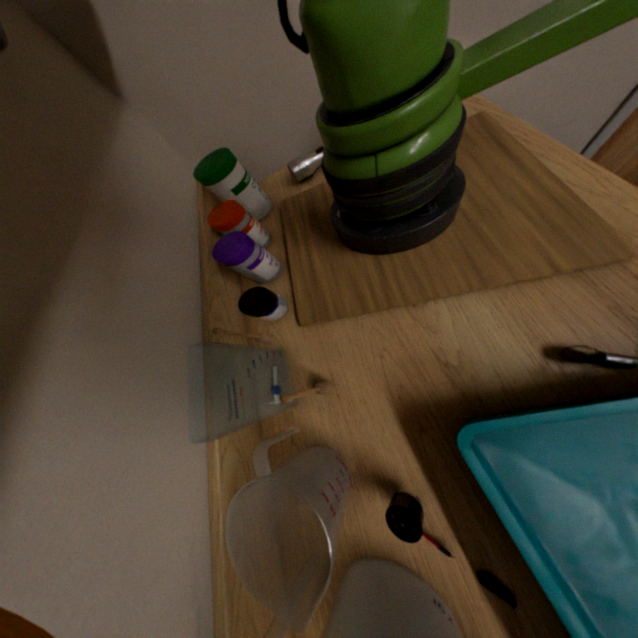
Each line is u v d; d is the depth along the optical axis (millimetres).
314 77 398
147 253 285
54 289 184
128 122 368
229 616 175
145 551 164
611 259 203
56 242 200
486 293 246
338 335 301
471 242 260
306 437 272
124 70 349
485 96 480
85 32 308
